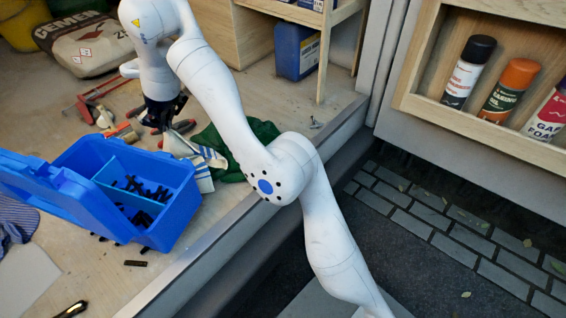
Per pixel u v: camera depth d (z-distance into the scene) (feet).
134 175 2.863
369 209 4.807
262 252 2.870
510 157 2.841
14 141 3.378
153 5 1.359
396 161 5.521
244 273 2.736
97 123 3.412
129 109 3.713
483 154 3.008
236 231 2.653
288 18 3.125
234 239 2.698
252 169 1.406
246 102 3.714
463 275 4.024
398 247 4.339
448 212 4.703
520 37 2.252
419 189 5.035
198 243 2.401
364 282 1.633
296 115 3.494
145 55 1.542
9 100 3.966
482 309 3.724
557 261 4.096
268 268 3.009
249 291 2.893
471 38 2.322
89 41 4.059
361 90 3.728
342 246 1.565
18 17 4.515
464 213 4.677
